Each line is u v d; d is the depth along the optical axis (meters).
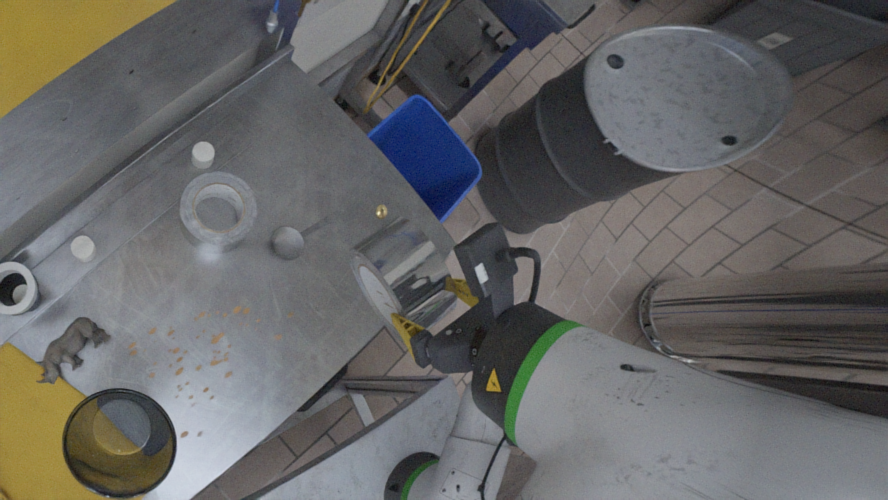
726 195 1.854
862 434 0.182
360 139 0.929
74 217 0.880
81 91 0.579
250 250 0.890
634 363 0.229
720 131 1.118
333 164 0.919
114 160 0.954
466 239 0.345
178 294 0.876
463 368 0.396
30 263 0.882
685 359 1.694
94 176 0.951
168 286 0.878
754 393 0.199
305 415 1.547
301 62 1.209
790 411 0.190
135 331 0.865
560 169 1.308
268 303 0.875
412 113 1.430
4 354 0.854
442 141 1.399
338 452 0.935
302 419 1.545
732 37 1.147
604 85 1.143
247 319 0.871
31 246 0.846
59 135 0.632
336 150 0.924
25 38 0.346
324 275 0.884
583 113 1.144
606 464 0.212
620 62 1.156
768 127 1.101
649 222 1.828
